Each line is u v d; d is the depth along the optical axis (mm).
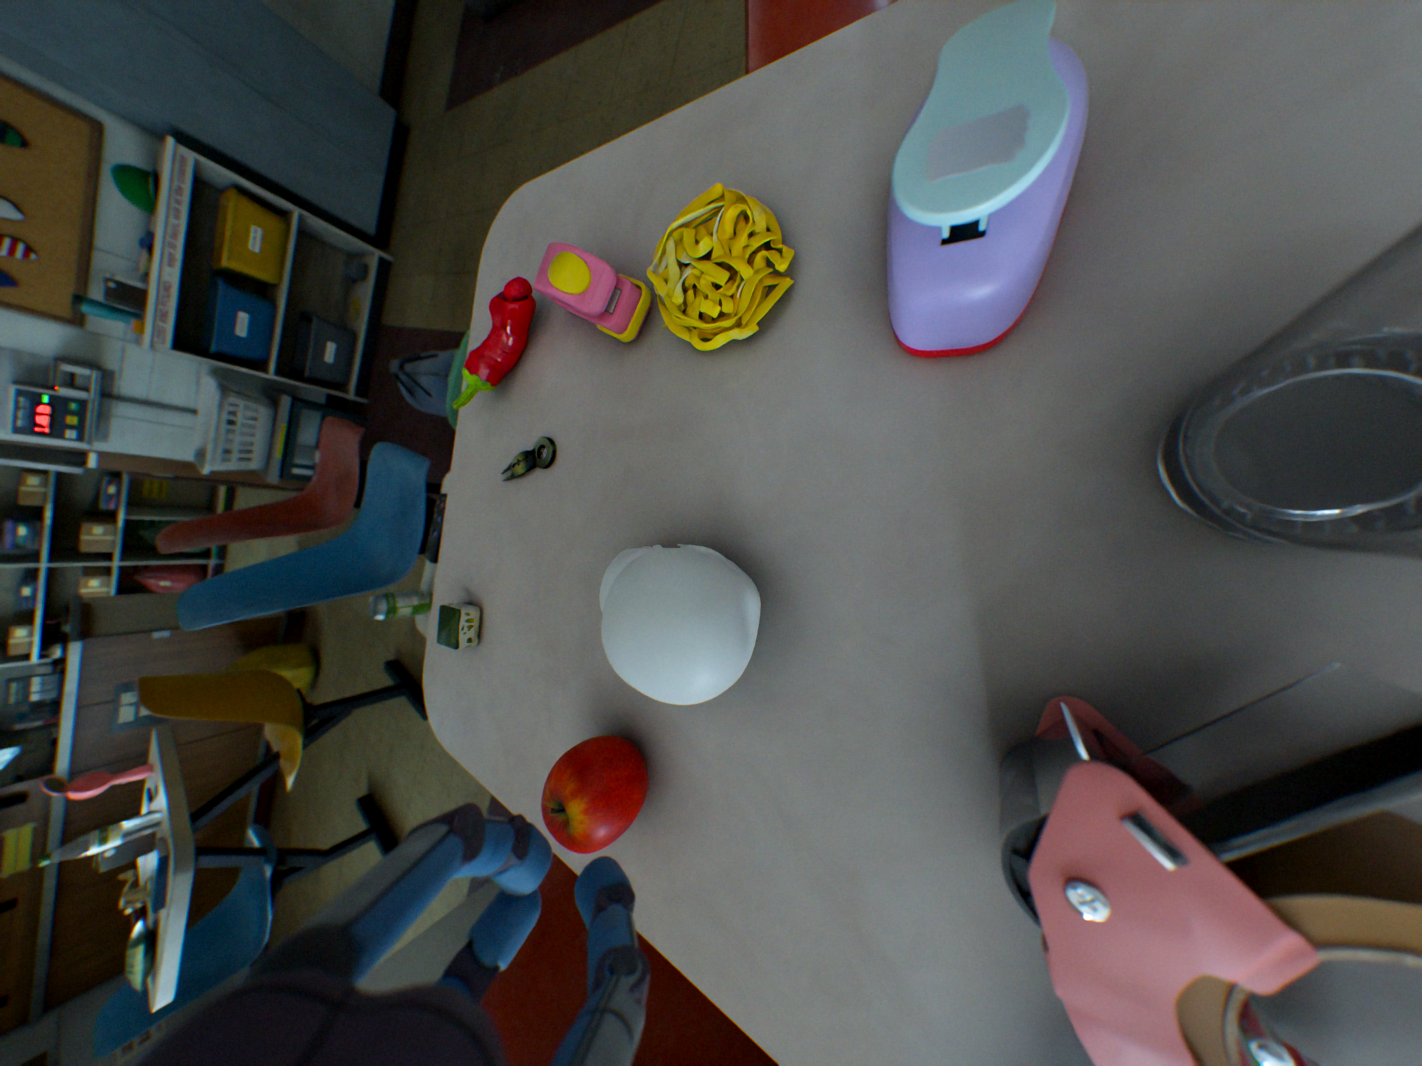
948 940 181
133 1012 1440
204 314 2138
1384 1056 122
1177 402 152
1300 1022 130
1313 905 94
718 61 1201
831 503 219
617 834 236
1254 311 143
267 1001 67
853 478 214
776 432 239
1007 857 128
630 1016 109
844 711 210
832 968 206
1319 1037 128
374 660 2259
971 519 185
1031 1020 165
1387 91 131
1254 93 146
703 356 270
